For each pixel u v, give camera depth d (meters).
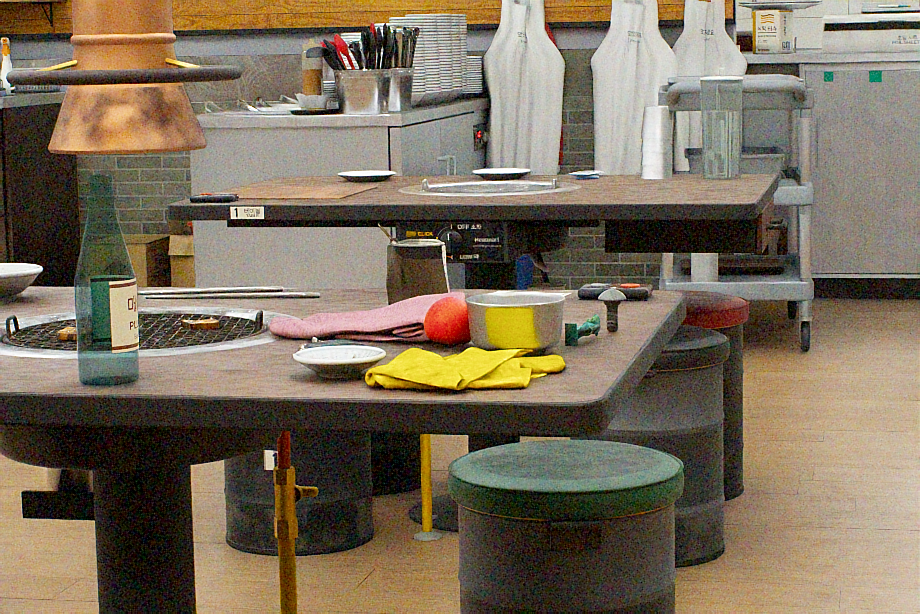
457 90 7.472
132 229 8.382
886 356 6.448
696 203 3.876
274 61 8.155
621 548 2.756
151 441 2.178
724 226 4.068
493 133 7.879
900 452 4.999
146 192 8.347
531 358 2.063
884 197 7.722
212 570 4.022
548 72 7.840
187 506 2.339
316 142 6.587
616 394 1.914
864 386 5.924
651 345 2.190
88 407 1.920
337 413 1.868
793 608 3.676
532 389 1.894
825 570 3.928
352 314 2.356
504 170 4.716
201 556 4.133
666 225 4.093
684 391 3.931
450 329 2.139
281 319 2.256
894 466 4.840
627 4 7.717
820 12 13.133
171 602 2.326
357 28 8.028
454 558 4.075
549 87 7.840
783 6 7.741
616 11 7.726
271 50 8.151
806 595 3.758
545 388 1.898
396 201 4.068
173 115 2.248
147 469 2.286
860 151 7.718
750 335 6.950
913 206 7.704
